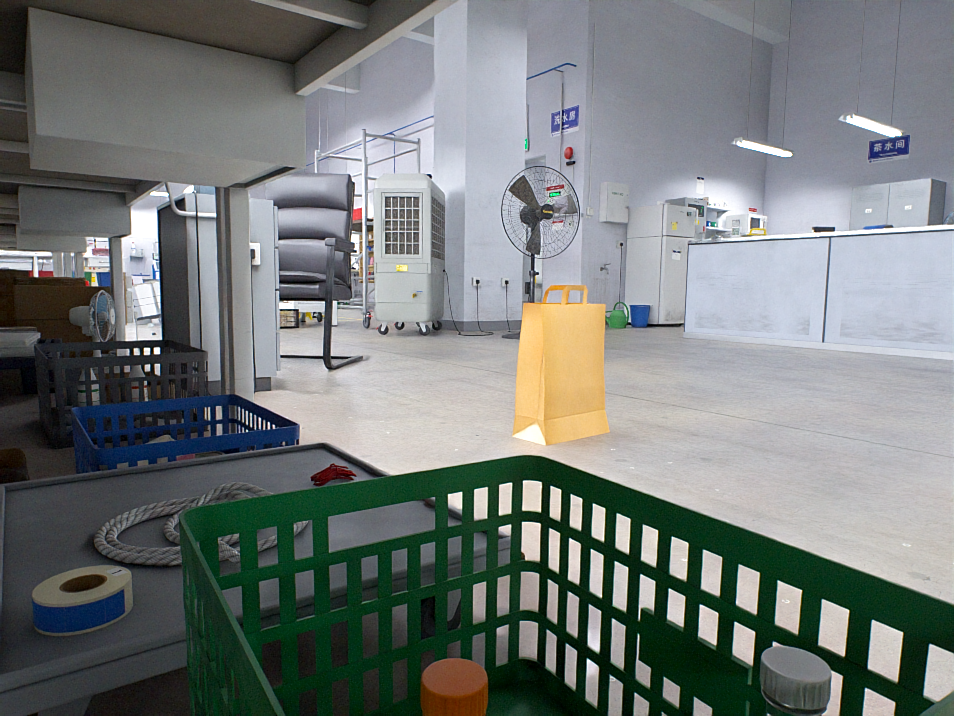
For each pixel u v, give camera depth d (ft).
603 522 4.020
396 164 36.770
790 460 5.564
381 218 18.806
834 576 1.416
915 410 8.034
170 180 4.988
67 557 2.421
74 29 3.549
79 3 3.389
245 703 1.083
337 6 3.275
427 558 2.457
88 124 3.628
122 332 11.936
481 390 9.126
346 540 2.620
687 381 10.320
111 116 3.689
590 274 25.633
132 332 18.924
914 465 5.458
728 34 29.313
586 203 25.145
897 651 2.617
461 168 20.951
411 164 35.415
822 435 6.555
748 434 6.553
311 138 46.702
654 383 10.047
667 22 26.873
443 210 21.320
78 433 4.310
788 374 11.374
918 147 26.626
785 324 17.366
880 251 15.379
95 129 3.650
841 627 2.799
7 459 4.534
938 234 14.401
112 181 9.333
